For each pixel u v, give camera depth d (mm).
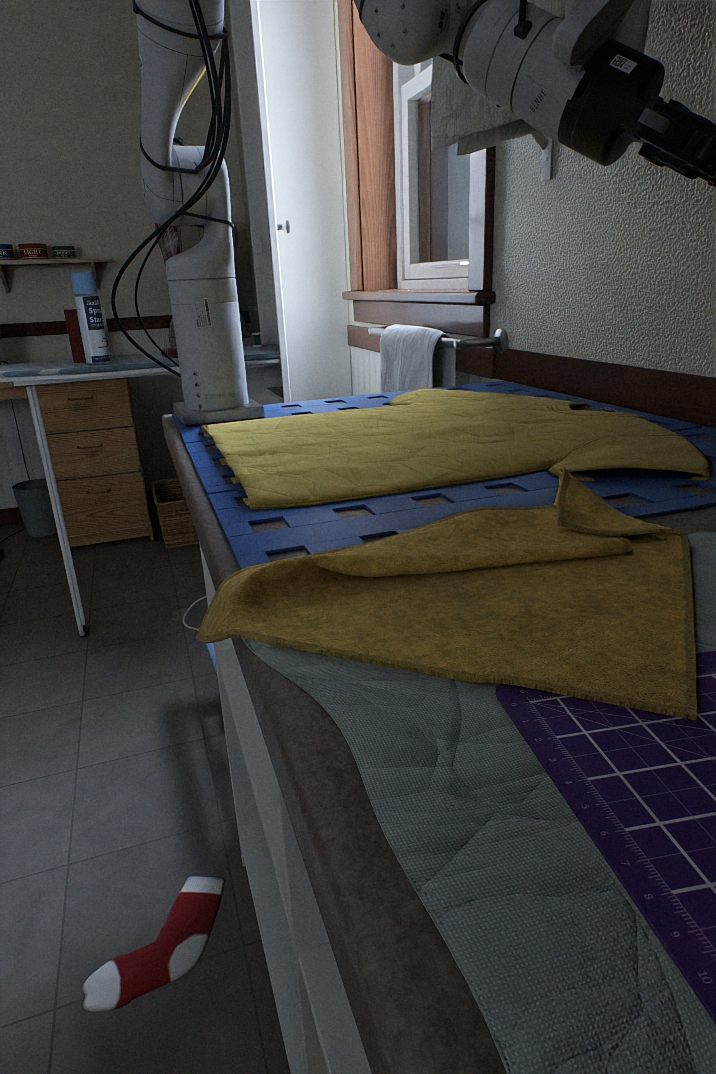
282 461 686
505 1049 172
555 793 253
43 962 1189
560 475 532
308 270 1966
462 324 1342
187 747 1712
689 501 548
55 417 2815
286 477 635
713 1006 178
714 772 257
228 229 894
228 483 672
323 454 710
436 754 276
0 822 1504
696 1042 172
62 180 3054
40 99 2941
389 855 231
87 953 1200
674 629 358
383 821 244
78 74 2954
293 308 1987
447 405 947
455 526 484
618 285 932
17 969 1180
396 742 284
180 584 2651
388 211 1839
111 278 3236
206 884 1311
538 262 1097
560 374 1080
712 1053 169
